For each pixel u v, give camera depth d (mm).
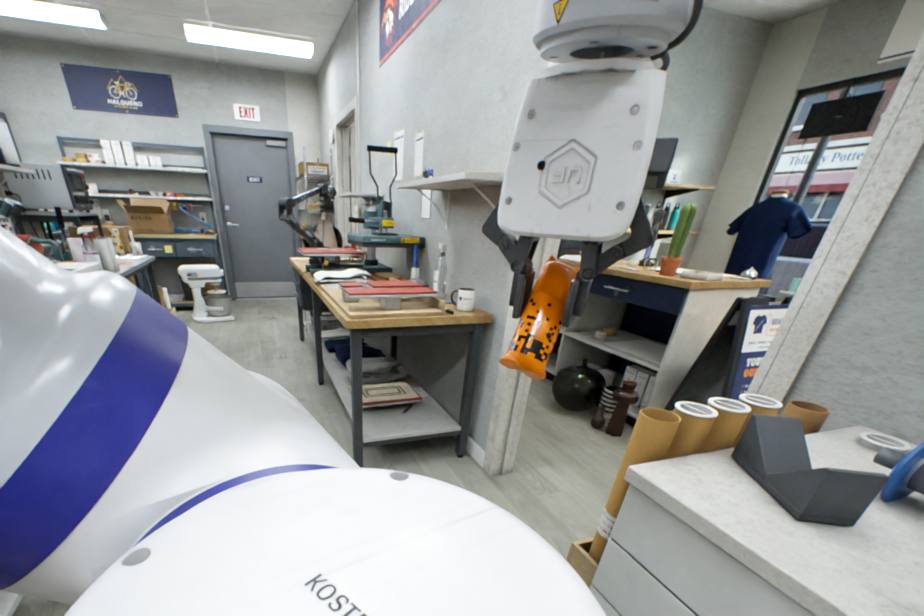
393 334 1830
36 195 2869
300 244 5962
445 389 2566
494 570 123
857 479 457
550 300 366
